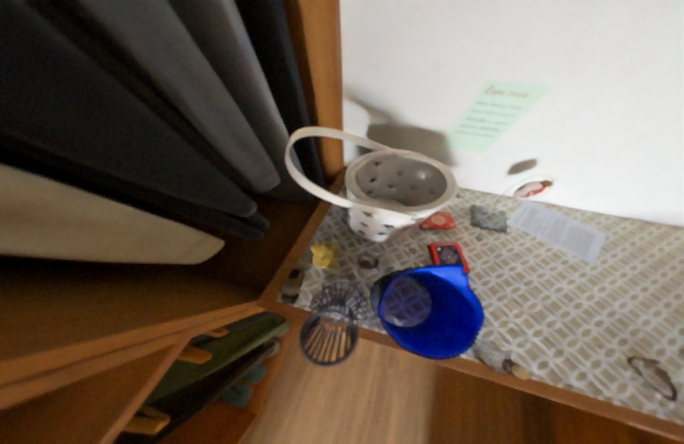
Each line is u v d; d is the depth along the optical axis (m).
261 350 0.742
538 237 0.426
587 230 0.440
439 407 0.844
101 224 0.137
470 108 0.313
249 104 0.250
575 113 0.282
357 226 0.371
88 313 0.148
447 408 0.843
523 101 0.283
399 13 0.229
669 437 0.530
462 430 0.804
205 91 0.170
